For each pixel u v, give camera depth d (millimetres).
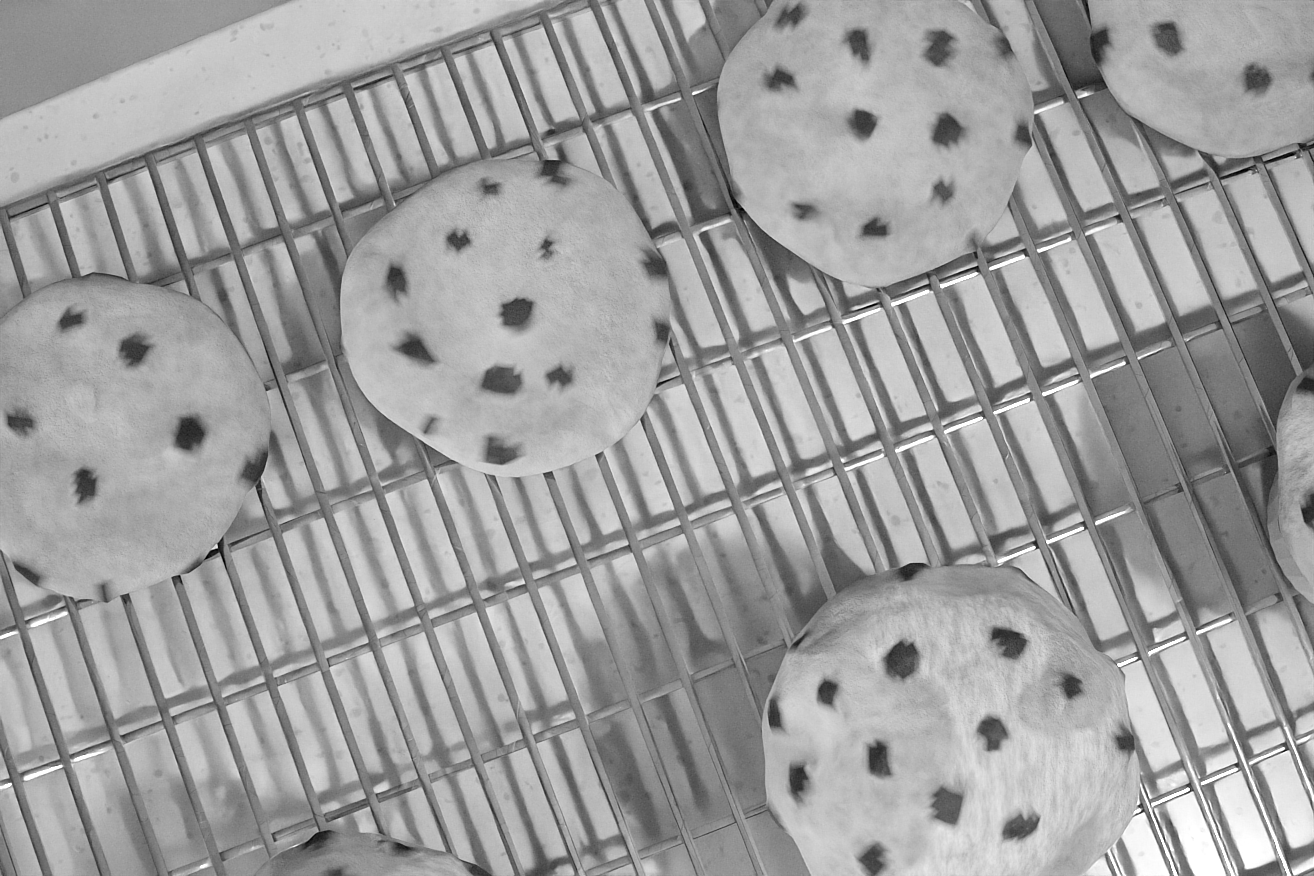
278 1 1407
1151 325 439
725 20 448
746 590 426
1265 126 420
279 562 423
